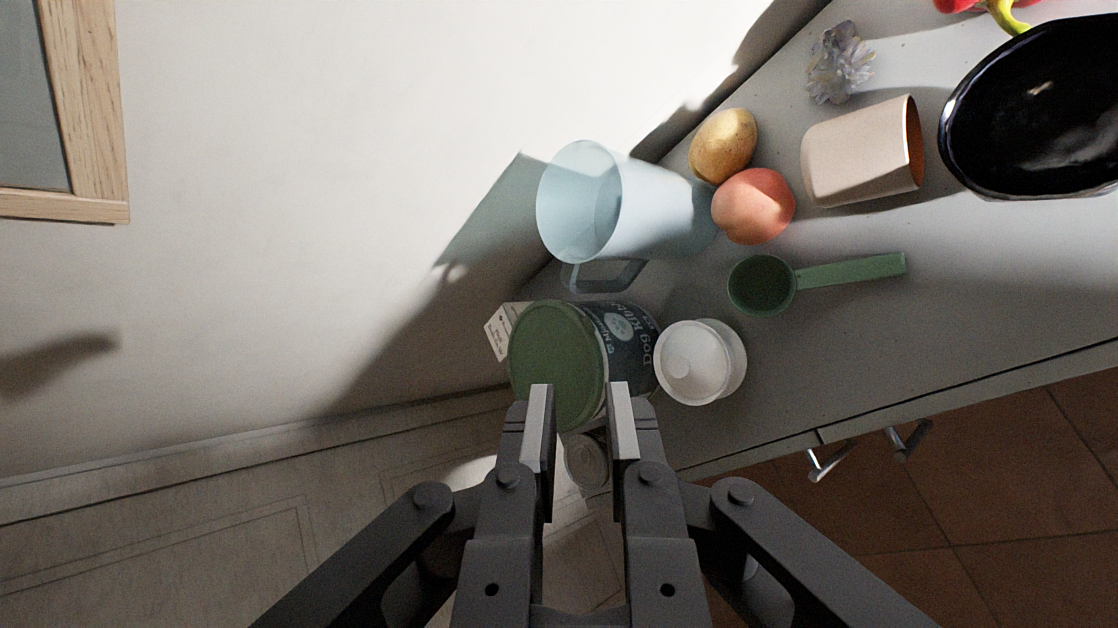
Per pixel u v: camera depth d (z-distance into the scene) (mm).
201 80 327
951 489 1048
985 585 1018
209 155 383
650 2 401
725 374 504
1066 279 357
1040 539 951
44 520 832
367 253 594
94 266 450
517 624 71
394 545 92
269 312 638
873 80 438
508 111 458
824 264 479
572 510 1510
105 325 538
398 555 89
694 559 79
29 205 340
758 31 481
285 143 399
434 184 519
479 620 72
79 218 364
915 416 432
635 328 595
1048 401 931
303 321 696
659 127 572
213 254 492
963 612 1048
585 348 534
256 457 1056
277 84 349
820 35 468
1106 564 887
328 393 1039
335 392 1050
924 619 73
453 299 819
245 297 585
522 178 568
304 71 347
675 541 83
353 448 1198
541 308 586
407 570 108
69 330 524
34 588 790
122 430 825
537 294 816
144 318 551
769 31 487
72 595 811
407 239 598
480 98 431
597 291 551
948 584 1064
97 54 269
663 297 626
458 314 890
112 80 284
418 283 718
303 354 803
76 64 270
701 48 474
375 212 526
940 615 1078
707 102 561
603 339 544
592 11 389
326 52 340
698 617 70
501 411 1527
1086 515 903
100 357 593
